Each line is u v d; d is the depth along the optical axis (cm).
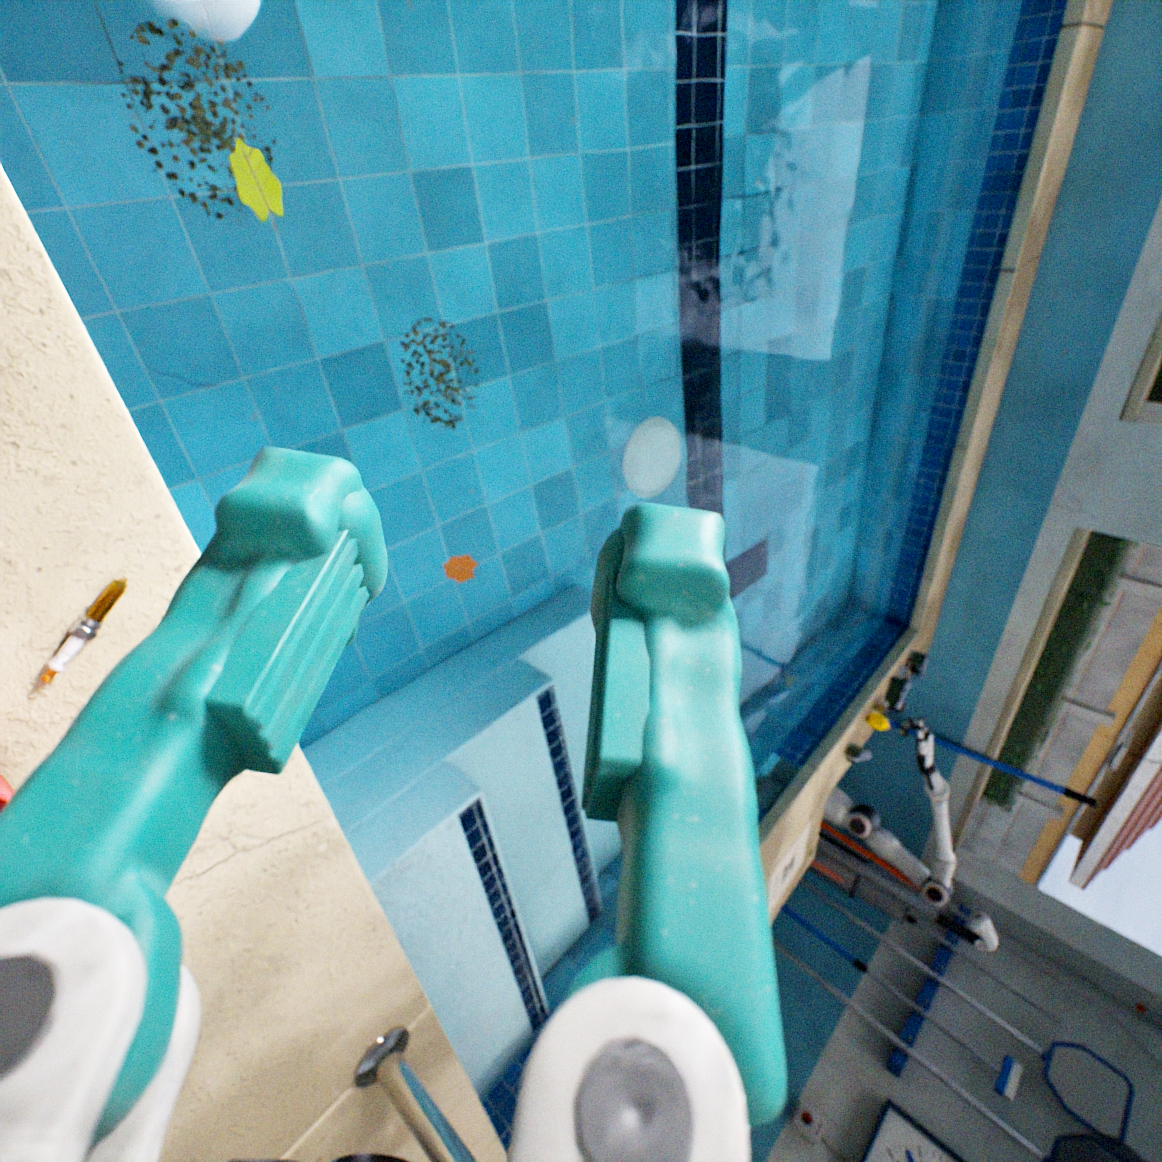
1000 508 243.9
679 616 8.4
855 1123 282.0
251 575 8.1
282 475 8.6
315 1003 70.2
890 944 326.7
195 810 7.0
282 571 8.2
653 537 8.5
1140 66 168.8
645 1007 5.3
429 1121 75.0
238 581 8.1
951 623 279.8
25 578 38.9
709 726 7.5
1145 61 167.8
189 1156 64.2
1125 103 173.6
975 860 355.2
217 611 7.9
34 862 5.7
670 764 6.9
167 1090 5.7
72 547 40.1
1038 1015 309.1
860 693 236.1
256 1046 65.9
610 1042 5.1
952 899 356.6
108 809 6.1
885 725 233.6
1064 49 158.3
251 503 8.2
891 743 334.7
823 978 331.1
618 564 8.9
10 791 34.4
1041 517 235.5
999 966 328.3
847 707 233.6
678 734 7.2
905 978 327.7
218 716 7.0
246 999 62.8
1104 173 182.7
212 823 53.6
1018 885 341.7
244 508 8.2
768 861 201.2
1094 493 220.5
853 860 257.2
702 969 5.7
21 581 38.8
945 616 280.2
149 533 42.9
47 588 39.8
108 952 5.2
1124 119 175.1
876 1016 314.9
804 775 208.4
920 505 239.1
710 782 7.0
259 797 56.2
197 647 7.5
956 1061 297.1
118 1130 5.5
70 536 39.8
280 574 8.2
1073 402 212.6
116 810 6.1
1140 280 187.8
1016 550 246.9
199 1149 64.9
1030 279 200.1
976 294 196.2
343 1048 76.4
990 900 337.8
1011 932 338.1
